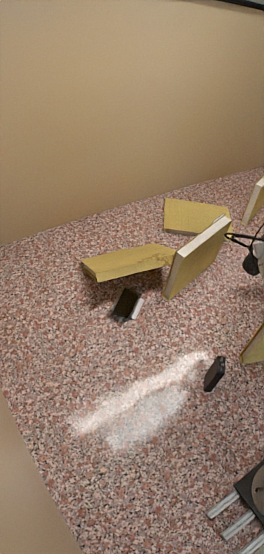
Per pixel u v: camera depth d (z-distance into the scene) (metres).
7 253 1.195
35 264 1.168
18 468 0.474
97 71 0.933
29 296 1.070
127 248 1.260
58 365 0.914
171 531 0.635
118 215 1.394
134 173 1.348
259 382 0.918
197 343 1.000
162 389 0.890
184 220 1.360
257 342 0.879
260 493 0.656
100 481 0.709
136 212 1.418
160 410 0.847
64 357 0.933
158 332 1.017
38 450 0.745
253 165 1.794
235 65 1.191
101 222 1.354
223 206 1.459
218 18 0.983
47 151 1.051
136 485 0.708
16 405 0.819
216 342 1.006
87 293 1.099
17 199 1.119
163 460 0.755
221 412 0.851
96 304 1.071
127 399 0.862
